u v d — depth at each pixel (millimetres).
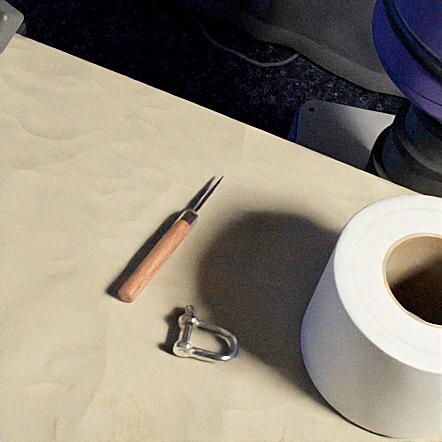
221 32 2305
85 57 2213
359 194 1047
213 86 2219
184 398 904
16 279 943
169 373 915
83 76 1077
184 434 887
